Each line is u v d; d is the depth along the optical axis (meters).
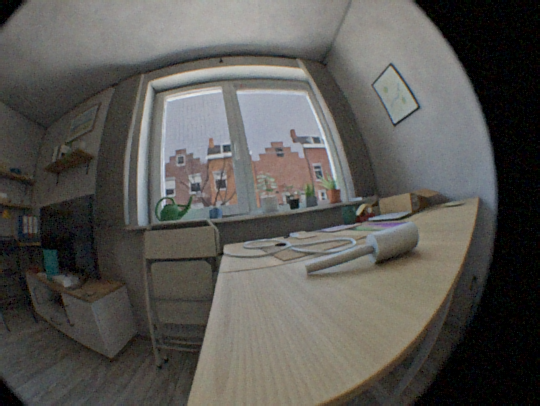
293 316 0.120
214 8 0.606
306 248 0.386
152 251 0.766
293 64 1.083
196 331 0.738
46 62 0.449
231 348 0.091
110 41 0.674
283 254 0.373
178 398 0.340
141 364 0.550
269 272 0.269
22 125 0.799
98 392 0.221
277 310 0.138
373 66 0.499
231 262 0.387
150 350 0.703
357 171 0.830
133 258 0.947
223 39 0.941
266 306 0.152
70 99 1.088
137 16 0.537
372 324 0.061
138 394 0.312
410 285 0.067
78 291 0.577
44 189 1.115
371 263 0.167
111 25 0.520
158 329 0.662
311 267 0.212
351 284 0.138
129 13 0.480
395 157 0.631
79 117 1.175
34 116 0.932
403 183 0.591
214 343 0.099
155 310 0.693
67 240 0.771
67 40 0.407
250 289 0.208
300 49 0.970
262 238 0.912
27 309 0.527
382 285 0.101
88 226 0.769
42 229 0.808
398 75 0.322
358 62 0.622
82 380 0.243
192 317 0.678
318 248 0.354
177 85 1.275
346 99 0.985
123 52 0.852
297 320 0.111
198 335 0.733
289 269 0.263
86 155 1.000
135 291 0.916
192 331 0.742
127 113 1.011
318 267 0.206
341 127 0.865
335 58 0.854
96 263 0.736
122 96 1.051
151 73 1.168
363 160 0.841
